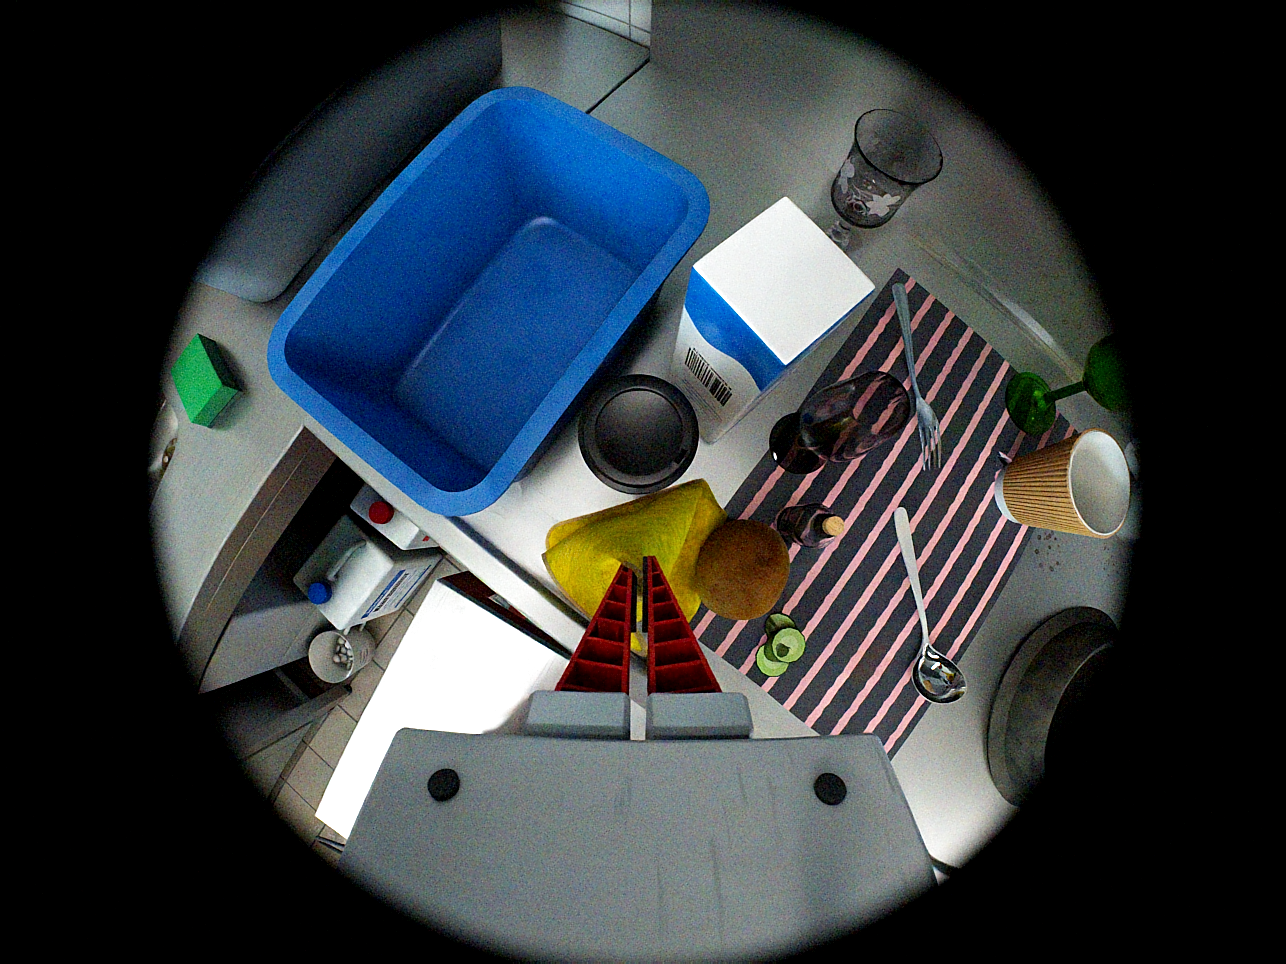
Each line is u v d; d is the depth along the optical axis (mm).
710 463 445
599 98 489
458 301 450
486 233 426
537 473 441
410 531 1013
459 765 81
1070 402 460
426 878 61
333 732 1230
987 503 444
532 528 435
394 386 439
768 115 469
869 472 446
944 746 419
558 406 305
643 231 397
